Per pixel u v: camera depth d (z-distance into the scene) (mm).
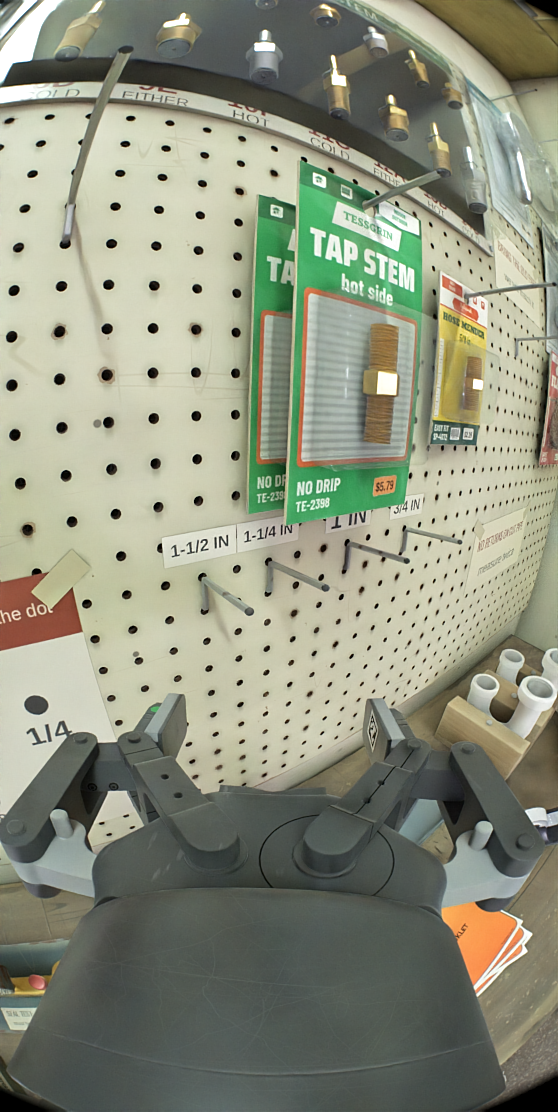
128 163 125
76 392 168
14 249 122
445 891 55
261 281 179
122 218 141
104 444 186
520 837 58
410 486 332
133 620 228
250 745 332
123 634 227
